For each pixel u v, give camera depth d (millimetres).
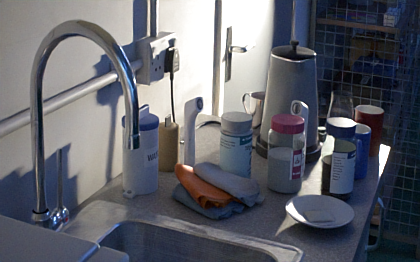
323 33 3752
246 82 2455
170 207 1406
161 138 1566
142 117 1459
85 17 1348
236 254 1272
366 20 3267
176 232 1315
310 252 1252
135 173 1448
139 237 1346
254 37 2491
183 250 1315
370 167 1668
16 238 598
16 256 569
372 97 3419
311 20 3359
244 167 1530
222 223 1349
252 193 1429
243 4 2324
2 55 1108
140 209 1391
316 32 3562
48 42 1049
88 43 1371
